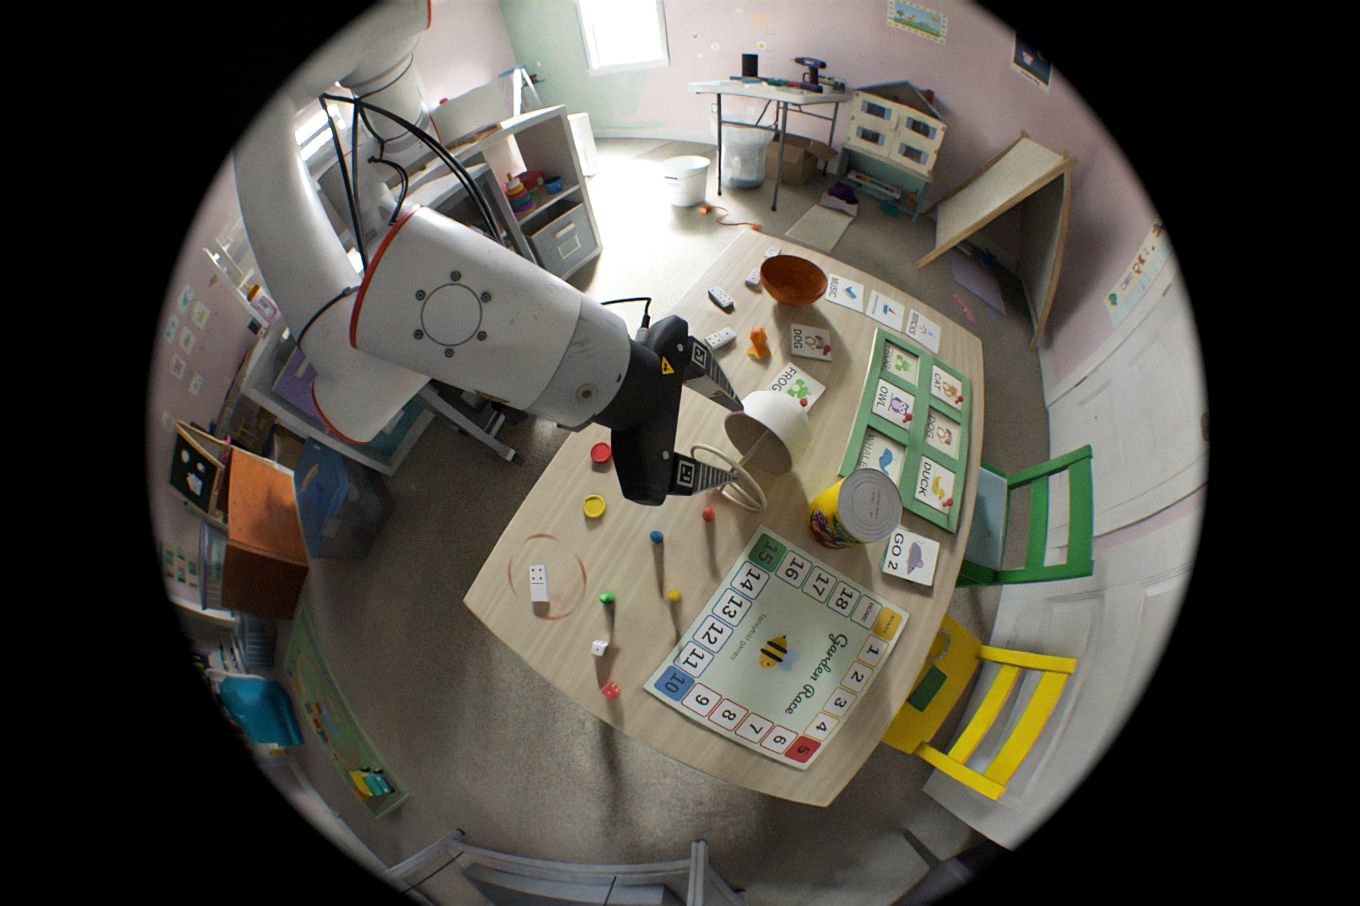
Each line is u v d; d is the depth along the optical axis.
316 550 0.596
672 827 0.468
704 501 0.389
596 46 1.402
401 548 0.876
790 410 0.325
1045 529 0.354
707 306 0.518
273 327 0.370
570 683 0.307
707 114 1.841
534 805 0.493
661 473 0.216
